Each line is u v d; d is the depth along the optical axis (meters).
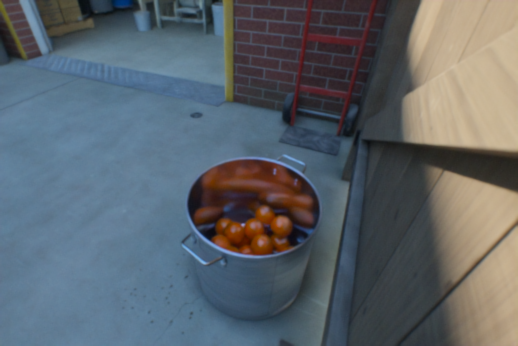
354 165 1.045
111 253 1.058
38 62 2.876
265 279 0.714
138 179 1.403
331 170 1.461
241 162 0.964
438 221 0.292
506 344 0.159
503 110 0.160
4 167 1.480
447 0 0.513
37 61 2.896
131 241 1.102
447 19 0.477
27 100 2.150
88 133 1.759
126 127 1.819
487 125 0.173
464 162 0.271
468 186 0.250
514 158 0.198
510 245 0.178
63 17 3.818
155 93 2.258
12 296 0.926
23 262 1.027
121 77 2.532
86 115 1.953
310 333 0.836
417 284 0.300
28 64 2.825
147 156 1.561
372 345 0.392
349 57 1.608
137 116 1.941
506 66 0.170
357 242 0.737
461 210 0.251
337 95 1.579
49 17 3.643
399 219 0.431
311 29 1.610
